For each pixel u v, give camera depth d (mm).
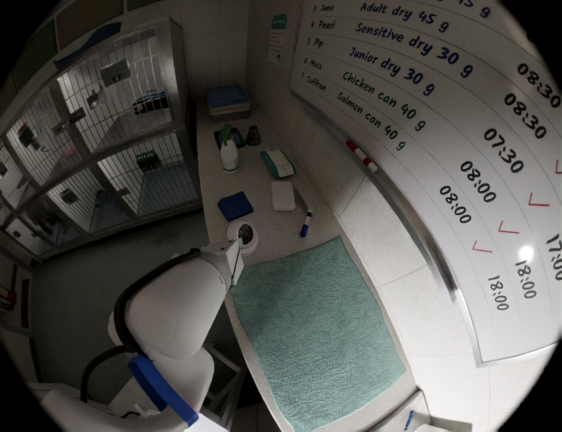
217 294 168
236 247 302
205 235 1503
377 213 456
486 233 158
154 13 447
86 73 395
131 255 1271
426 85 192
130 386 222
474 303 171
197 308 123
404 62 206
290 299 479
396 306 424
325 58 405
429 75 175
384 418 239
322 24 329
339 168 569
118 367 647
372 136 381
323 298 487
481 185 158
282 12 461
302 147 767
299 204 686
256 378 336
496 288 125
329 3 250
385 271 462
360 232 548
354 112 406
